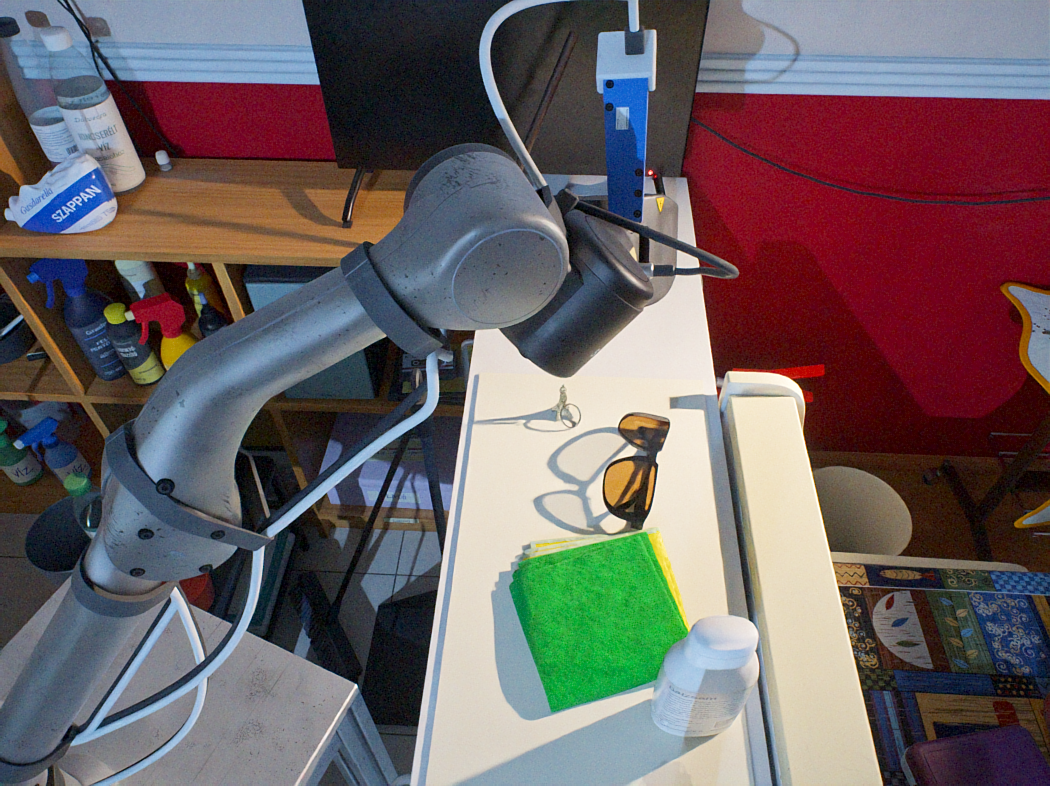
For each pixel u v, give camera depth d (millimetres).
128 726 713
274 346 361
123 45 1175
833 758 650
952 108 1187
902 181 1285
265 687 736
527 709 695
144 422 370
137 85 1231
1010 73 1132
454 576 783
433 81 1079
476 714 692
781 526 798
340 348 370
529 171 423
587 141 1135
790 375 1333
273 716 718
